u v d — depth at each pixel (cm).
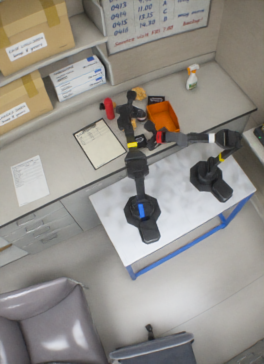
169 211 168.1
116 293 231.0
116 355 118.5
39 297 165.8
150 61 186.9
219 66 207.9
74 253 246.2
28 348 171.2
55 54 116.9
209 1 155.3
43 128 190.9
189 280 232.4
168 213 167.6
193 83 191.6
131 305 226.4
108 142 182.8
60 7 96.5
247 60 174.8
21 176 176.7
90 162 177.9
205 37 186.5
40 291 165.4
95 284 234.7
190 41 184.6
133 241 162.0
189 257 240.3
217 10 166.3
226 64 200.2
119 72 183.6
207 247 242.8
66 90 142.8
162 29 163.6
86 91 150.3
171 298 227.1
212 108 191.0
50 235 216.0
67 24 105.7
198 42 188.6
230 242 243.2
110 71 140.7
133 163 131.9
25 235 195.1
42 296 166.1
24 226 182.8
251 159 230.6
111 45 158.8
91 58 144.6
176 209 168.4
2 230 172.7
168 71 201.5
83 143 183.5
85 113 193.8
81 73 140.2
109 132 185.8
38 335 173.0
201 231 248.8
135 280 234.8
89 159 178.8
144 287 232.1
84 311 185.8
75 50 117.9
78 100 148.0
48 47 111.6
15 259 233.8
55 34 107.4
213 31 183.8
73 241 250.6
